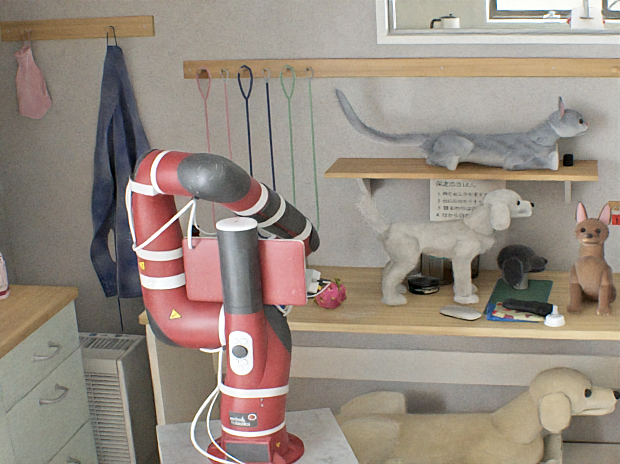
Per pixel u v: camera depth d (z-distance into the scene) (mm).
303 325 3083
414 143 3236
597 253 2983
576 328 2954
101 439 3460
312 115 3349
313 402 3725
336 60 3315
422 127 3351
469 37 3224
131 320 3754
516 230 3400
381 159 3380
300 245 2422
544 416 3194
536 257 3234
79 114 3546
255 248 2416
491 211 3082
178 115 3484
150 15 3381
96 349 3432
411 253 3124
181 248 2521
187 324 2546
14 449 2743
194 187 2361
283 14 3317
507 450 3260
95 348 3440
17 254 3757
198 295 2513
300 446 2595
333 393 3700
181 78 3443
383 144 3391
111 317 3765
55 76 3519
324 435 2666
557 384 3196
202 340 2551
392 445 3272
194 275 2498
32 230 3715
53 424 2959
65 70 3506
